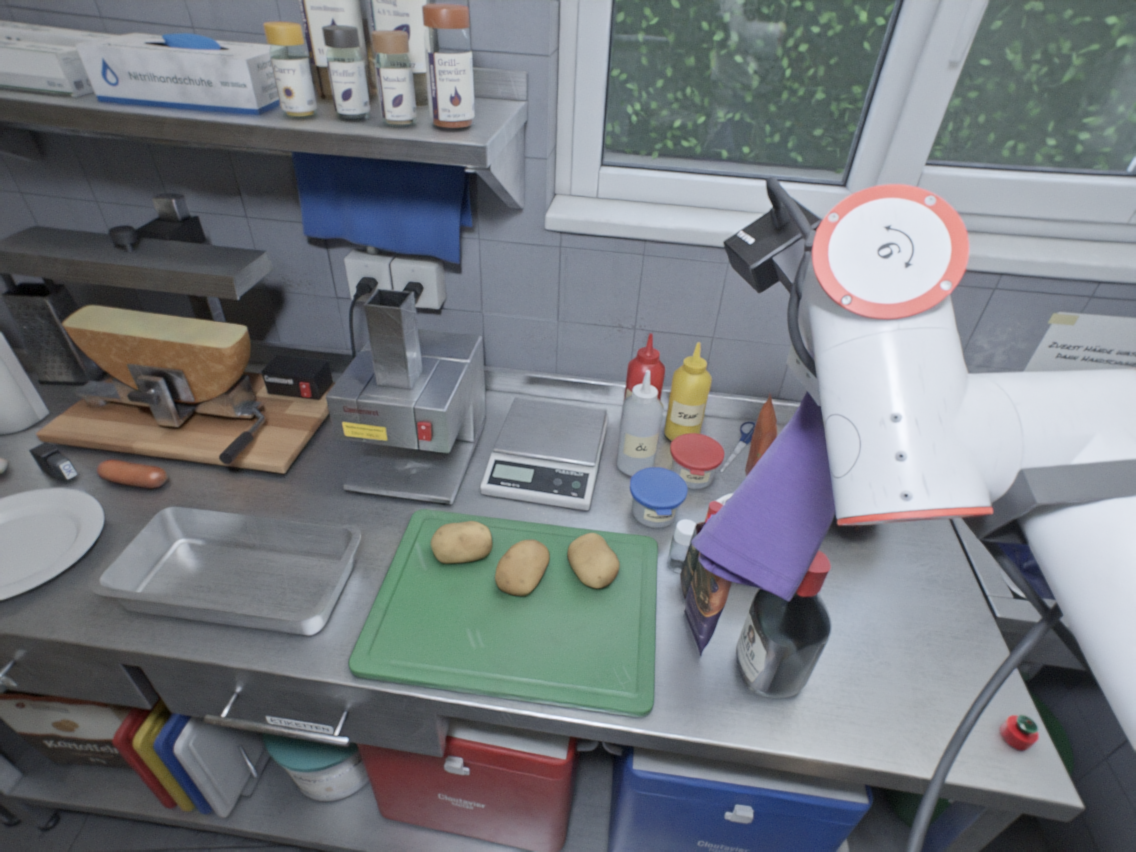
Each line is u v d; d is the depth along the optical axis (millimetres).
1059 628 406
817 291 376
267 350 1380
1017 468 347
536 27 970
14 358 1158
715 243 1111
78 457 1145
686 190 1166
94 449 1163
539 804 1156
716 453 1134
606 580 922
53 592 922
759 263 501
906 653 897
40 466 1100
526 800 1156
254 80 855
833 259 363
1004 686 864
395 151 830
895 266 354
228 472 1130
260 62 866
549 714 808
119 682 927
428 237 1123
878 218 361
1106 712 1412
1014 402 350
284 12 1008
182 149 1167
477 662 844
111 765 1384
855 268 359
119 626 882
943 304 360
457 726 1094
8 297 1206
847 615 944
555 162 1179
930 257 350
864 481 353
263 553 989
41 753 1372
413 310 970
